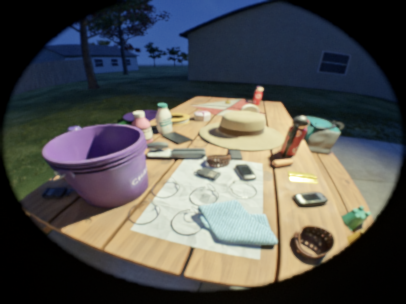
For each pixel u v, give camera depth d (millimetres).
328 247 252
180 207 362
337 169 937
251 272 229
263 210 357
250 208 362
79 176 272
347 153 1874
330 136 1023
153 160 538
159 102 4112
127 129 401
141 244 275
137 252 259
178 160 541
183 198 388
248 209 360
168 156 538
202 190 415
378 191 1230
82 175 262
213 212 330
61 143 338
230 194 403
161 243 279
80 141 383
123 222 325
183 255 259
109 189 311
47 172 1416
